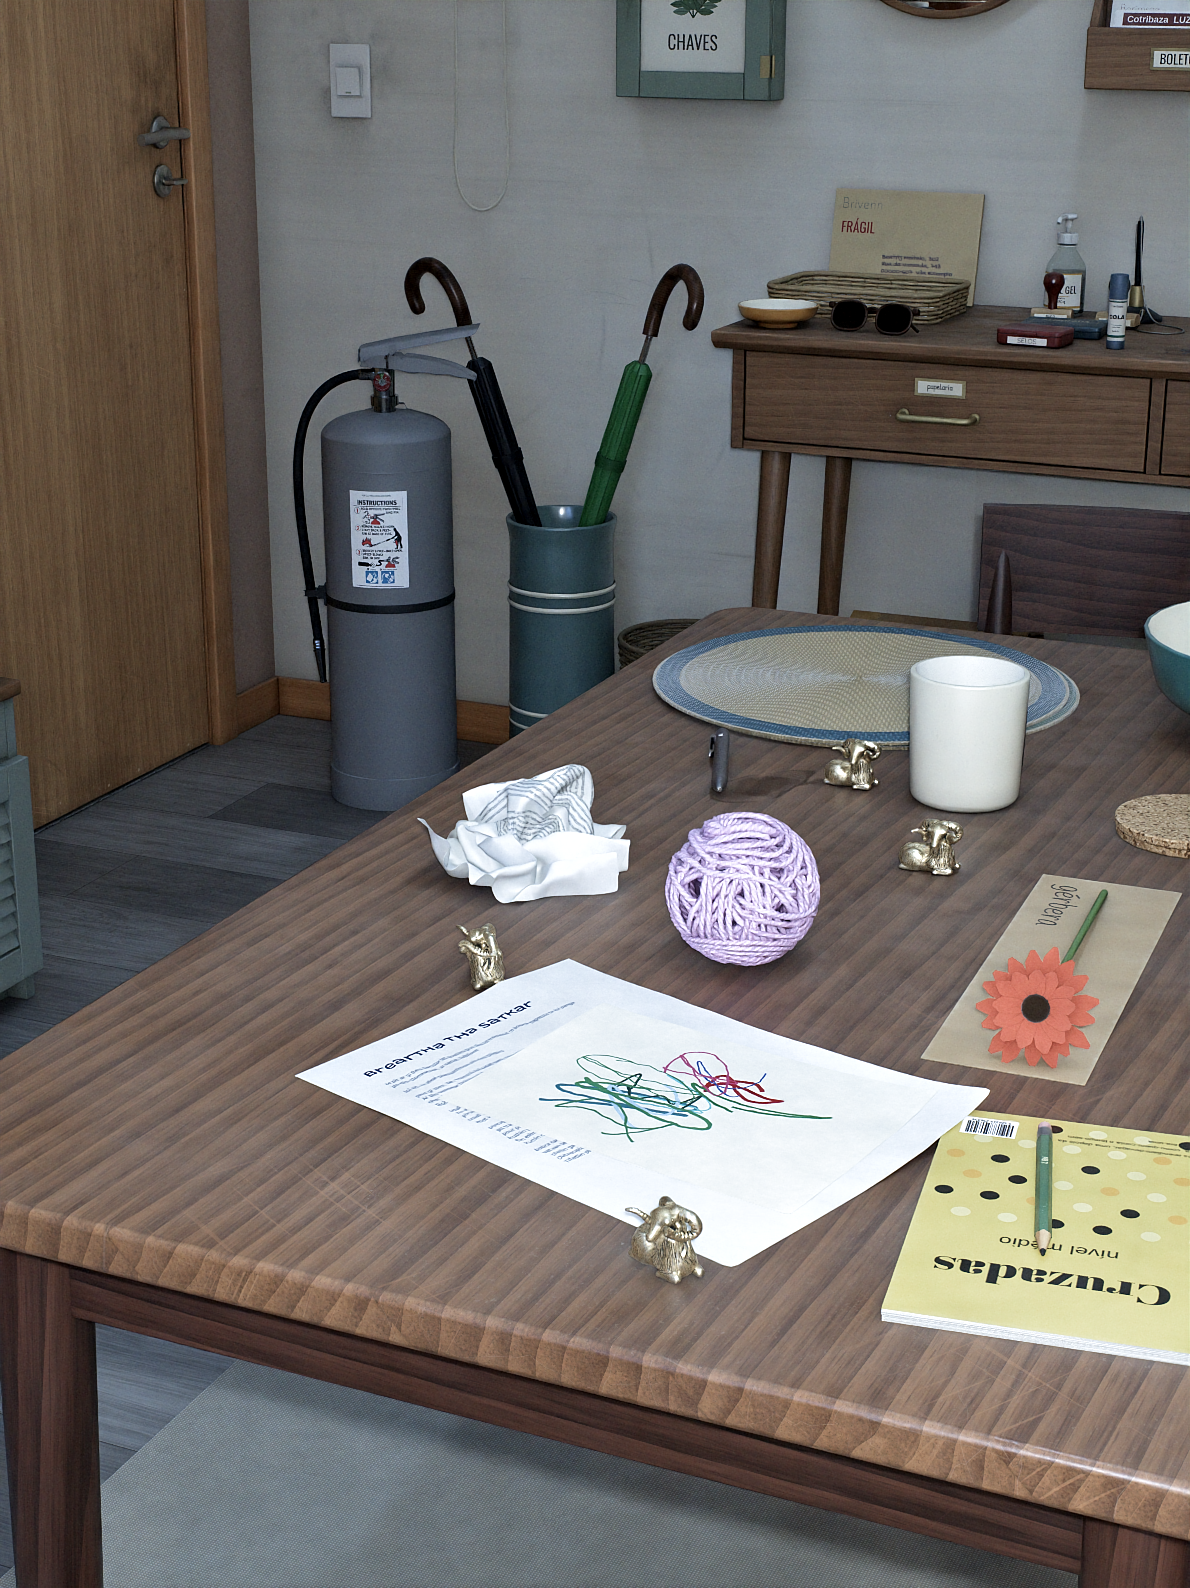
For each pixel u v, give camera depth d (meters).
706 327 3.951
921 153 3.732
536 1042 1.345
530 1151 1.229
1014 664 1.729
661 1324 1.076
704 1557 2.139
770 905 1.416
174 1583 2.103
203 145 4.023
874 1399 1.021
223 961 1.459
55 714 3.884
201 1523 2.183
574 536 3.943
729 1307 1.090
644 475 4.069
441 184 4.067
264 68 4.138
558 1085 1.298
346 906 1.542
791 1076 1.310
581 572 3.969
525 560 3.979
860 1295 1.100
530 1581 2.107
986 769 1.695
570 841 1.556
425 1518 2.191
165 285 4.006
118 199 3.859
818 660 2.042
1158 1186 1.184
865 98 3.743
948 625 3.678
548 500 4.153
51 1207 1.175
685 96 3.781
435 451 3.844
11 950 3.206
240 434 4.266
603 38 3.883
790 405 3.508
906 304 3.548
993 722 1.684
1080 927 1.511
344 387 4.250
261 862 3.764
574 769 1.599
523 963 1.457
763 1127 1.253
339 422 3.858
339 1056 1.335
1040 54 3.620
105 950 3.434
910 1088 1.288
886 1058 1.334
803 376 3.487
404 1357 1.182
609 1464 2.269
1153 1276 1.104
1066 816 1.705
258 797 4.050
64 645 3.882
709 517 4.043
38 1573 1.305
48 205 3.701
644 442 4.052
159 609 4.112
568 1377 1.070
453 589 3.968
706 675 2.007
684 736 1.875
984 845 1.650
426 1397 1.184
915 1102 1.273
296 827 3.913
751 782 1.771
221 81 4.073
